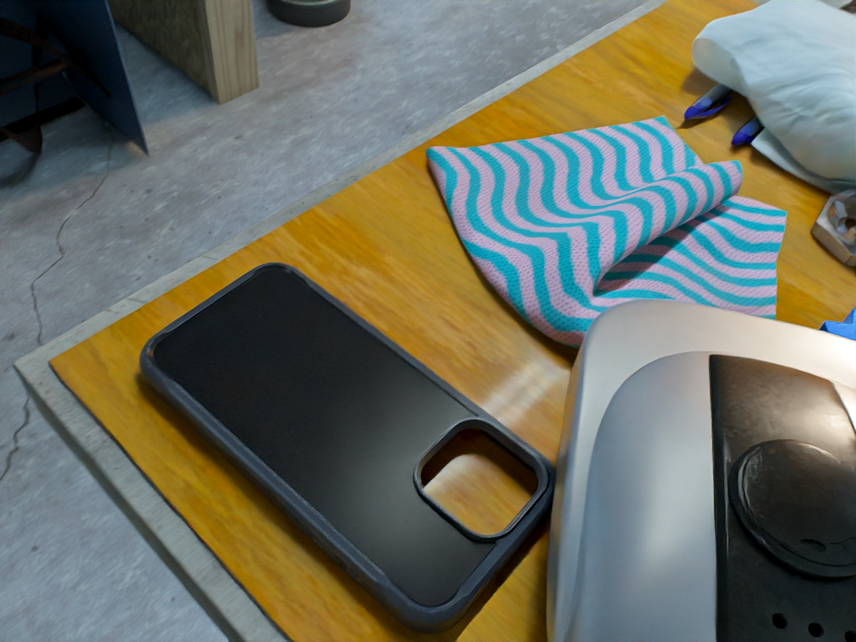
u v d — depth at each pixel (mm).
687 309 300
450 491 305
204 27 1780
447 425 310
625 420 253
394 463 297
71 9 1642
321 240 386
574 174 431
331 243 385
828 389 269
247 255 376
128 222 1650
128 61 2018
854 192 415
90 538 1210
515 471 313
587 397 262
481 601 278
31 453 1294
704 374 270
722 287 377
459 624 272
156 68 2008
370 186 415
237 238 386
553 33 2273
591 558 223
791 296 387
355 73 2064
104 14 1538
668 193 391
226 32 1811
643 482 234
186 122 1878
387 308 362
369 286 369
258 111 1927
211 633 1135
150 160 1780
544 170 431
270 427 303
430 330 355
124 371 328
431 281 375
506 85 489
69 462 1289
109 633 1123
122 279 1549
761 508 219
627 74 503
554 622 225
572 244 364
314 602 273
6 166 1730
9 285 1516
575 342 346
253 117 1911
